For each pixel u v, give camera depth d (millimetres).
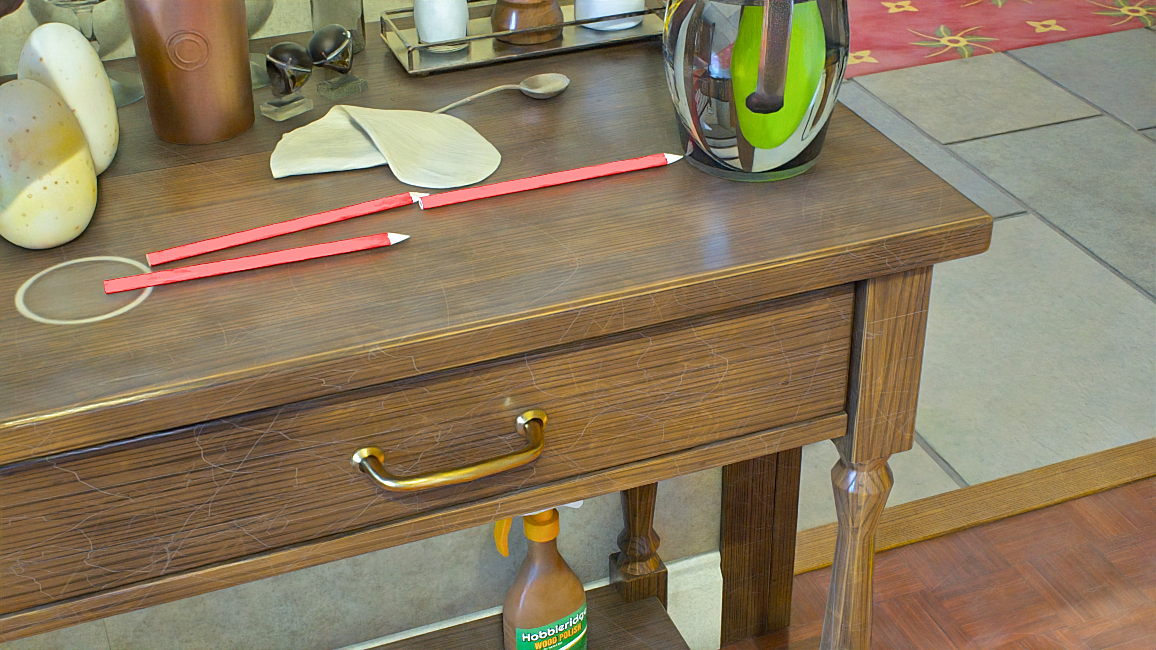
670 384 954
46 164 888
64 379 808
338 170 1008
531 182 980
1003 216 2661
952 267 2508
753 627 1781
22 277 901
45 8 1180
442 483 882
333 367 829
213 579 904
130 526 867
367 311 860
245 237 925
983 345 2307
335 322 851
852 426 1021
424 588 1593
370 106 1101
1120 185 2745
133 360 822
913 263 938
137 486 856
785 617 1792
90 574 873
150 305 871
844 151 1023
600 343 920
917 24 3417
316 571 1533
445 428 910
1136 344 2302
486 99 1108
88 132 973
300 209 967
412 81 1139
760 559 1731
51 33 956
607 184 989
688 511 1672
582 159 1021
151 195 988
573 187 986
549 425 937
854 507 1068
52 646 1466
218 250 924
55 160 890
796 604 1834
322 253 908
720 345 953
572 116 1080
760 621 1781
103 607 887
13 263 915
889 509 1975
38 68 953
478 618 1630
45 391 799
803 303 961
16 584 859
